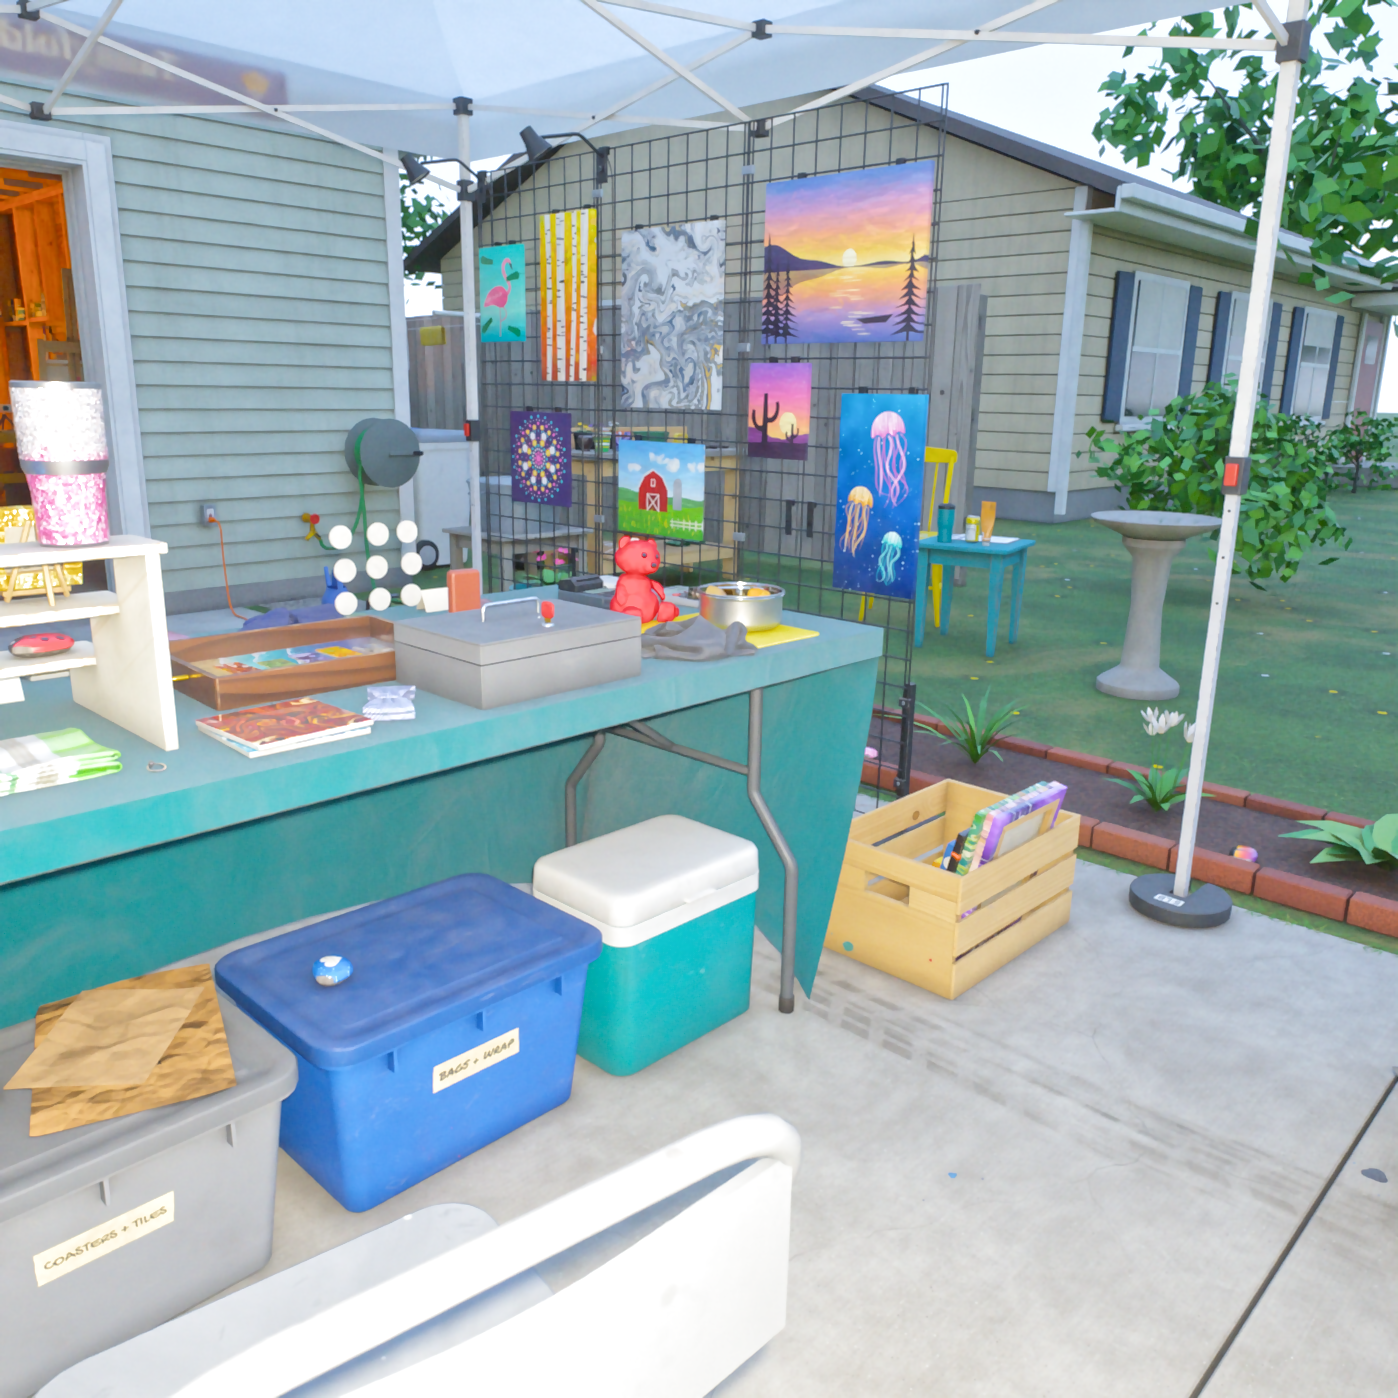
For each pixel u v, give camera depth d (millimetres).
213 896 2035
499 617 1672
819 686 2212
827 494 7757
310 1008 1630
